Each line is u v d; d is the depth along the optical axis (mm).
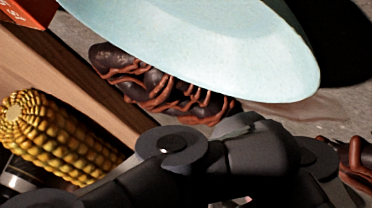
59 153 499
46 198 132
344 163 355
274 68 274
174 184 141
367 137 340
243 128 156
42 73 441
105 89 461
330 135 362
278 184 152
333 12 236
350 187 444
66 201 131
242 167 147
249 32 272
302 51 246
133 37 302
